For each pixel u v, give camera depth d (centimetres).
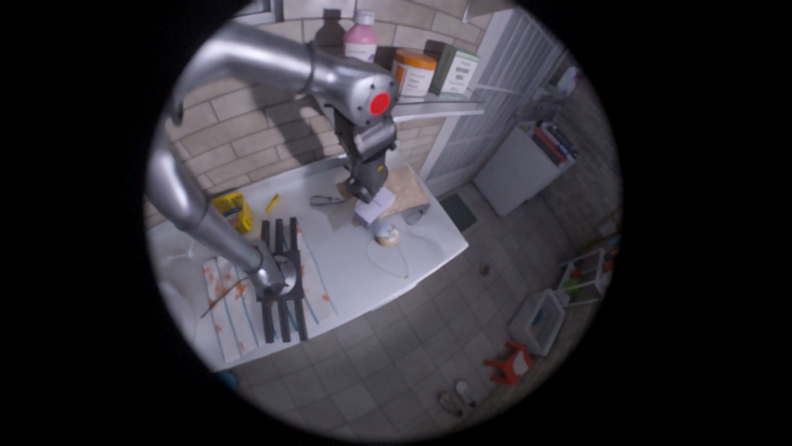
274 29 22.7
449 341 110.5
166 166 8.8
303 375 83.0
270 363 81.9
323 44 30.5
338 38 30.8
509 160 148.4
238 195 46.1
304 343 95.2
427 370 97.2
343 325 107.2
